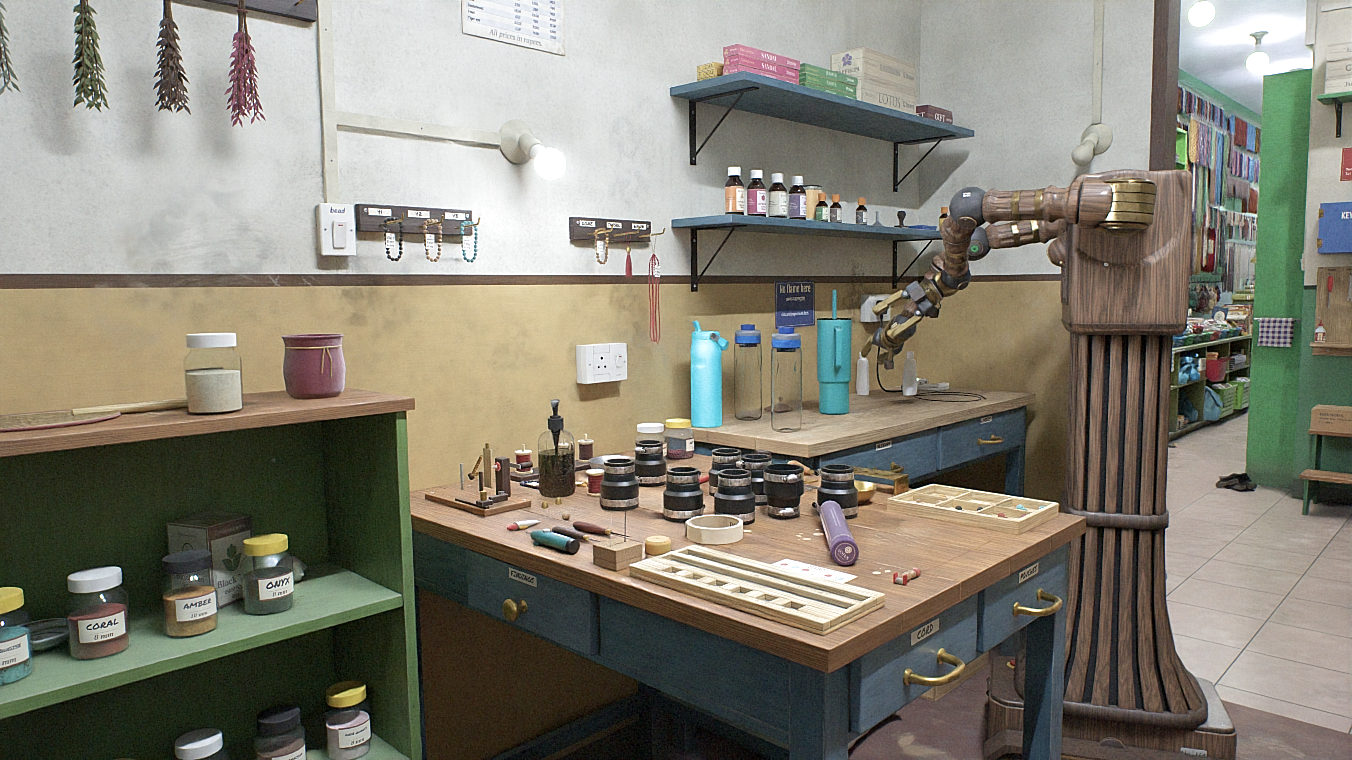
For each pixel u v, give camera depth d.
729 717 1.103
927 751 2.290
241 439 1.510
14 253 1.277
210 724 1.499
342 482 1.571
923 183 3.072
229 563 1.401
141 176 1.388
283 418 1.282
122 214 1.372
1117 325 1.949
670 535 1.416
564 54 1.959
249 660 1.540
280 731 1.375
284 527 1.571
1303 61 7.696
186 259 1.441
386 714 1.524
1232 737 1.971
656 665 1.189
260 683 1.556
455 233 1.774
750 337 2.265
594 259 2.059
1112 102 2.628
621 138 2.096
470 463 1.851
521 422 1.938
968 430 2.501
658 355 2.226
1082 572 2.087
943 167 3.016
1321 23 4.666
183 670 1.464
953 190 2.998
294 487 1.580
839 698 1.018
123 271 1.378
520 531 1.450
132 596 1.404
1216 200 8.374
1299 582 3.532
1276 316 5.125
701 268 2.319
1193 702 2.016
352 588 1.482
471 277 1.827
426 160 1.739
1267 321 5.105
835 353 2.347
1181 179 1.889
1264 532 4.251
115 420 1.204
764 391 2.537
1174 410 6.783
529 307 1.936
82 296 1.340
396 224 1.682
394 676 1.492
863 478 2.123
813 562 1.268
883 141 2.907
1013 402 2.678
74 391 1.340
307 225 1.580
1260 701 2.530
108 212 1.358
